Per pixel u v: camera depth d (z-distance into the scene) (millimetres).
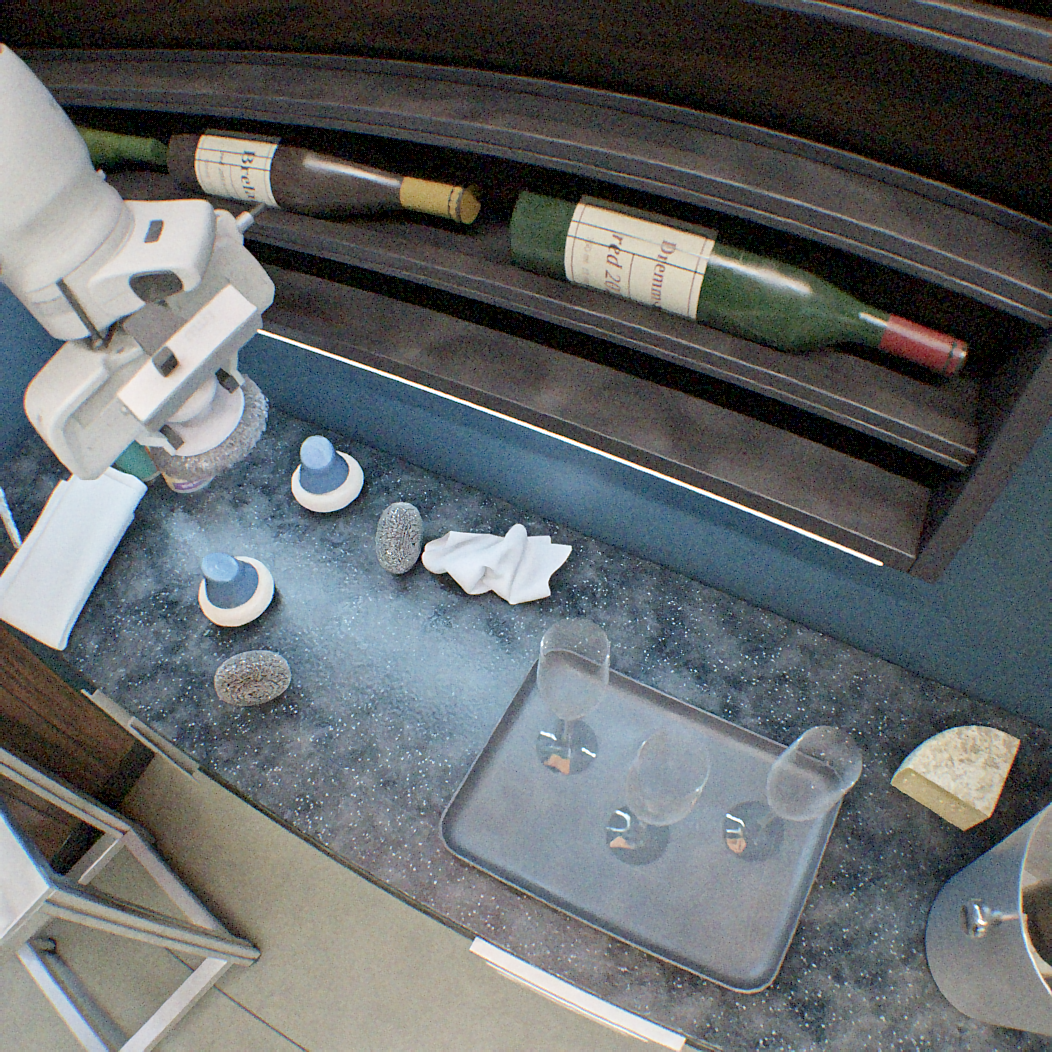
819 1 263
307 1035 1280
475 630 805
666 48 397
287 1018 1299
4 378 952
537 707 749
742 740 716
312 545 873
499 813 686
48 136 308
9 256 336
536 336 596
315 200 529
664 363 576
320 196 525
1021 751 699
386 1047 1273
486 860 657
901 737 719
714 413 544
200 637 802
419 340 597
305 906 1440
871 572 688
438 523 889
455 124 404
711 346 450
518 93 453
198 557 866
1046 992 399
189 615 819
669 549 823
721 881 642
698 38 383
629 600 823
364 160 510
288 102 442
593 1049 1270
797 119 394
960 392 445
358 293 638
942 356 403
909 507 491
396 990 1342
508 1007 1323
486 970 1368
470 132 404
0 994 1273
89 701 1370
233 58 526
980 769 643
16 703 1178
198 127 548
